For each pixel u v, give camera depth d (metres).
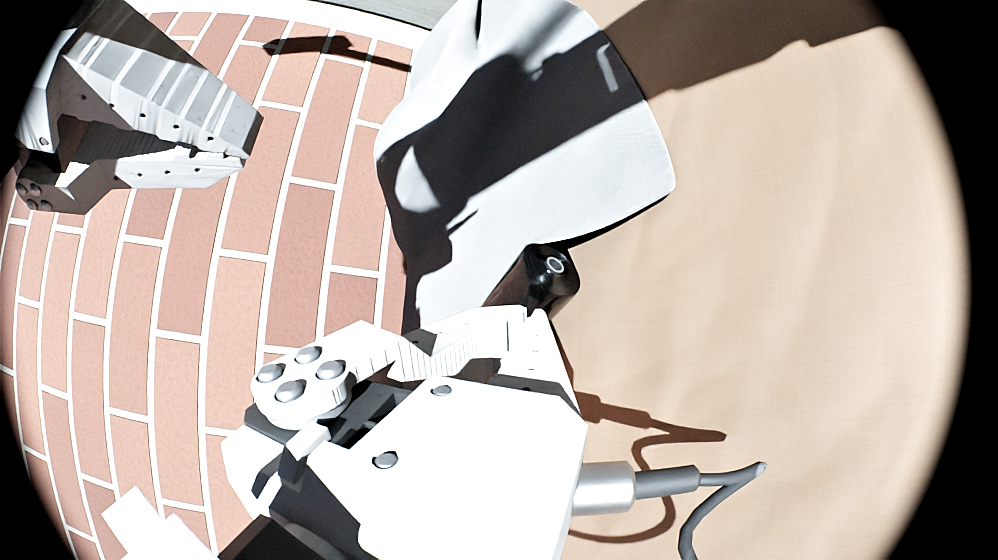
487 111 0.216
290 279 0.406
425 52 0.289
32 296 0.219
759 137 0.087
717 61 0.098
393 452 0.059
